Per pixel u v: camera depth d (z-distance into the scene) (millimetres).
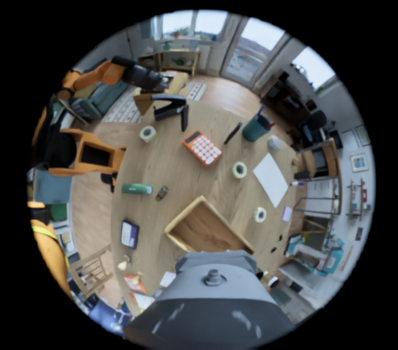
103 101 642
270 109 1422
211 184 306
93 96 443
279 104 1138
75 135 121
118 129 924
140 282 227
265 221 332
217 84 1247
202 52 660
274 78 725
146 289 225
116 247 231
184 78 684
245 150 337
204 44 490
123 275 215
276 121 1403
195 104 322
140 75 158
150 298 210
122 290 190
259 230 324
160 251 263
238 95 1291
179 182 291
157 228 269
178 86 661
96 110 623
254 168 338
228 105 1215
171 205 282
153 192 276
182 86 759
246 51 495
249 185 328
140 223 261
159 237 267
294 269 936
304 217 1379
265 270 322
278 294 875
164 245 267
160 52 508
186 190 293
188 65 878
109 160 303
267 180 343
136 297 193
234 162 325
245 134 324
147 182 275
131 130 959
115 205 249
